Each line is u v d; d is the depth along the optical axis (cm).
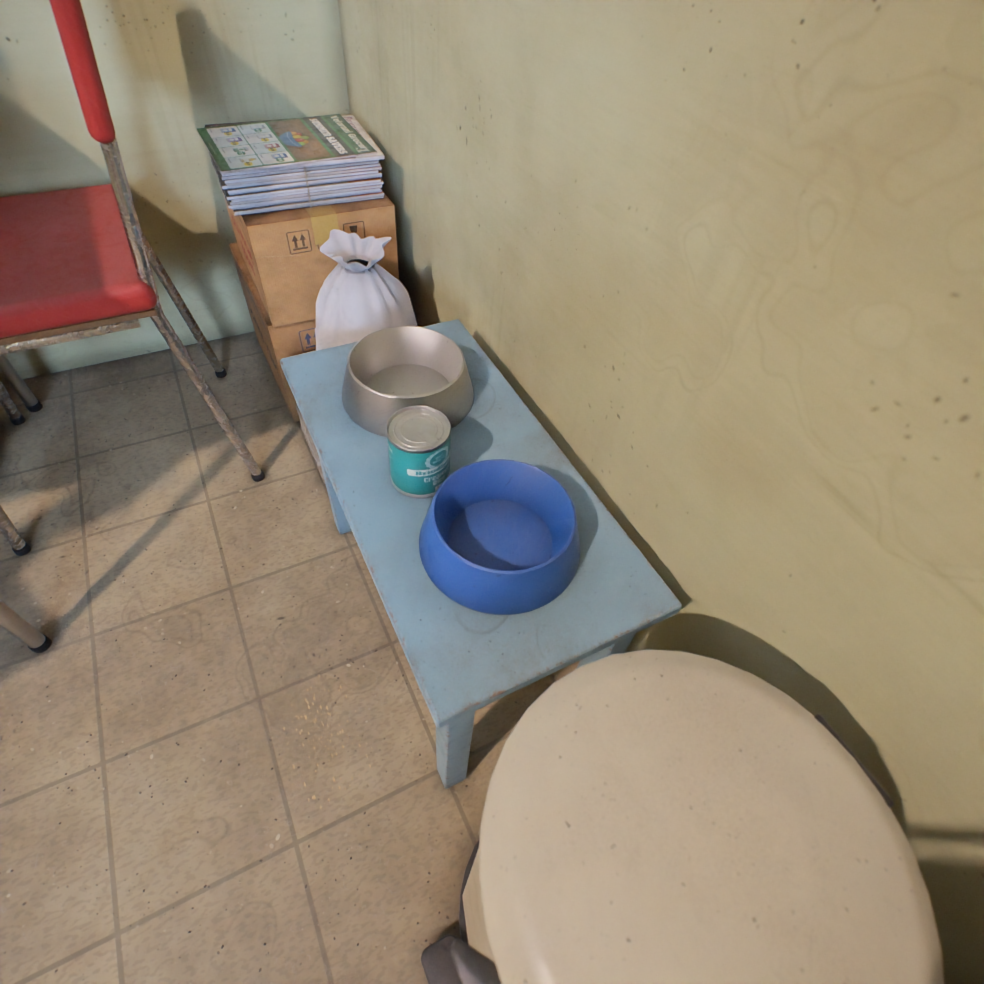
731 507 58.3
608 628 60.3
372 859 79.6
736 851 33.8
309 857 79.3
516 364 92.1
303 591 105.4
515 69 67.6
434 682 55.3
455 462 74.0
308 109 123.0
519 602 59.5
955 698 43.2
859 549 46.6
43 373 137.5
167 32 104.4
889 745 50.0
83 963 70.7
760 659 61.7
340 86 122.6
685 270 53.8
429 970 69.1
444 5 77.3
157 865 77.5
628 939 31.3
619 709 39.9
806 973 30.7
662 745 37.8
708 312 52.9
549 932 31.9
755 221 45.6
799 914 32.1
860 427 43.2
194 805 82.3
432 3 79.9
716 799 35.6
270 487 120.4
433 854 80.5
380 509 68.3
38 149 108.0
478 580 57.8
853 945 31.9
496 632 59.1
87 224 93.8
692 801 35.4
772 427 50.5
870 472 43.6
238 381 140.9
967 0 30.3
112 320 86.2
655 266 57.2
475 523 67.2
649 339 61.4
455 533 66.0
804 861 33.8
